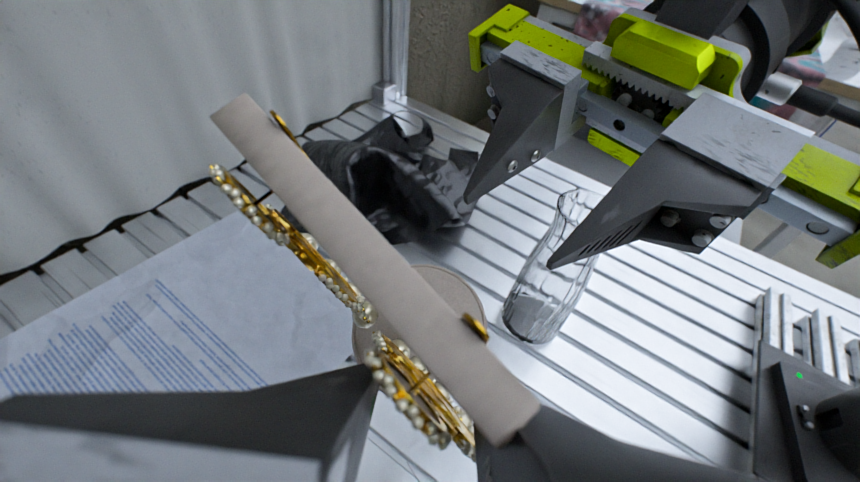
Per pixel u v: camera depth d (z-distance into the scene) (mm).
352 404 56
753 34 149
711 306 563
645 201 130
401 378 75
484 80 1537
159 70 485
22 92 395
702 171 127
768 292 556
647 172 132
